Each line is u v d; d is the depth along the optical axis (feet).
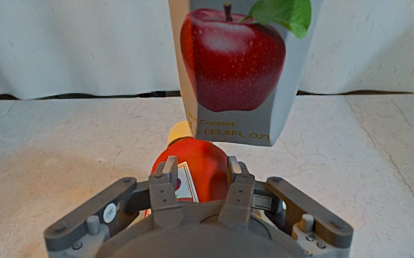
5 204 1.146
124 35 1.519
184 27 0.398
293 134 1.447
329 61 1.592
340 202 1.102
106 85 1.766
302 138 1.419
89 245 0.332
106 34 1.506
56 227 0.324
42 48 1.614
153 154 1.359
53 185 1.219
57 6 1.411
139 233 0.326
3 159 1.364
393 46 1.550
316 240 0.347
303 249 0.329
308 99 1.710
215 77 0.444
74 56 1.636
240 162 0.620
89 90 1.824
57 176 1.261
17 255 0.970
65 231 0.324
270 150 1.356
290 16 0.347
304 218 0.360
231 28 0.375
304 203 0.399
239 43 0.391
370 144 1.367
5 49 1.561
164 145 1.410
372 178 1.194
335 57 1.566
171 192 0.399
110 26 1.470
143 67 1.701
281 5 0.338
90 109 1.699
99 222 0.378
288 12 0.343
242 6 0.349
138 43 1.577
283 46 0.381
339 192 1.141
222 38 0.388
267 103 0.469
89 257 0.311
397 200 1.101
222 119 0.525
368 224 1.021
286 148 1.363
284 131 1.469
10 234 1.035
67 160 1.344
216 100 0.484
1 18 1.450
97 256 0.292
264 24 0.361
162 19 1.485
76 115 1.652
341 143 1.379
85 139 1.468
